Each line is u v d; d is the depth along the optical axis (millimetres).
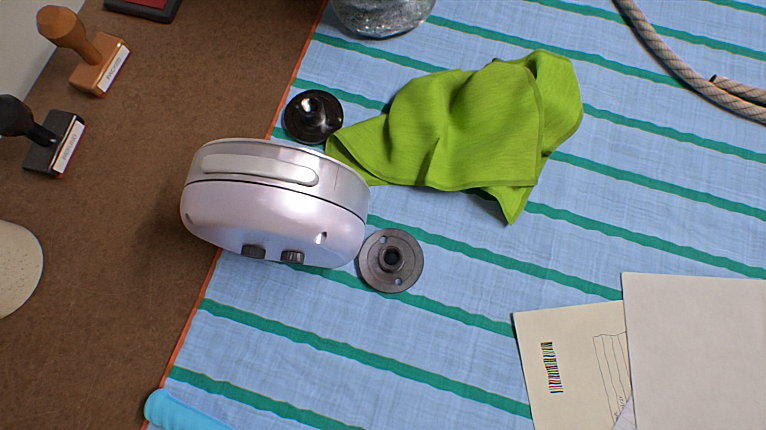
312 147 356
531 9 396
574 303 322
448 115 359
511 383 305
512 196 334
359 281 325
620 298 323
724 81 364
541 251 331
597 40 384
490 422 297
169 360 310
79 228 337
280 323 317
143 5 381
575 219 339
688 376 306
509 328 316
